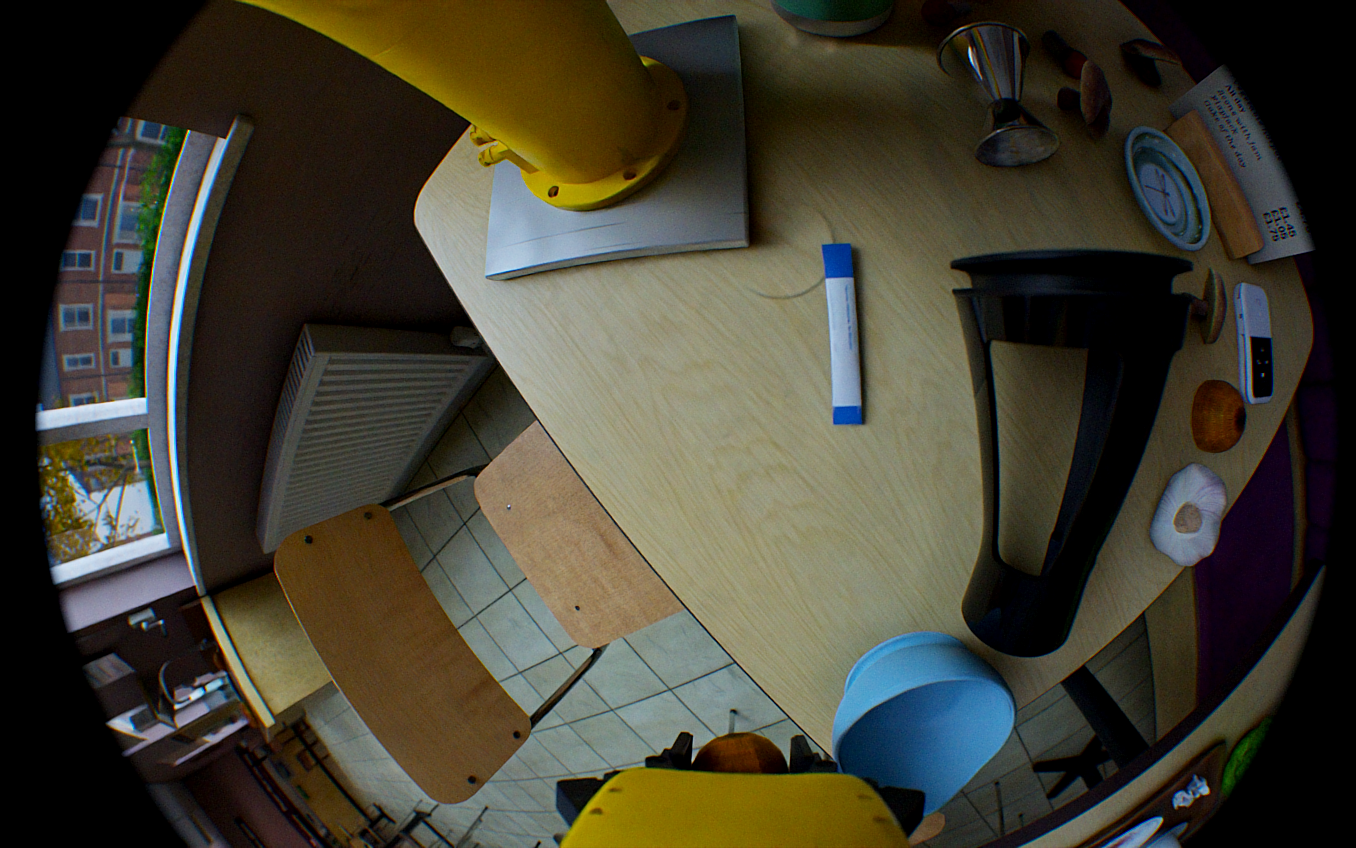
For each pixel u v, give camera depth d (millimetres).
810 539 229
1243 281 98
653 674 1156
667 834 68
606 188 207
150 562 464
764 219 210
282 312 452
